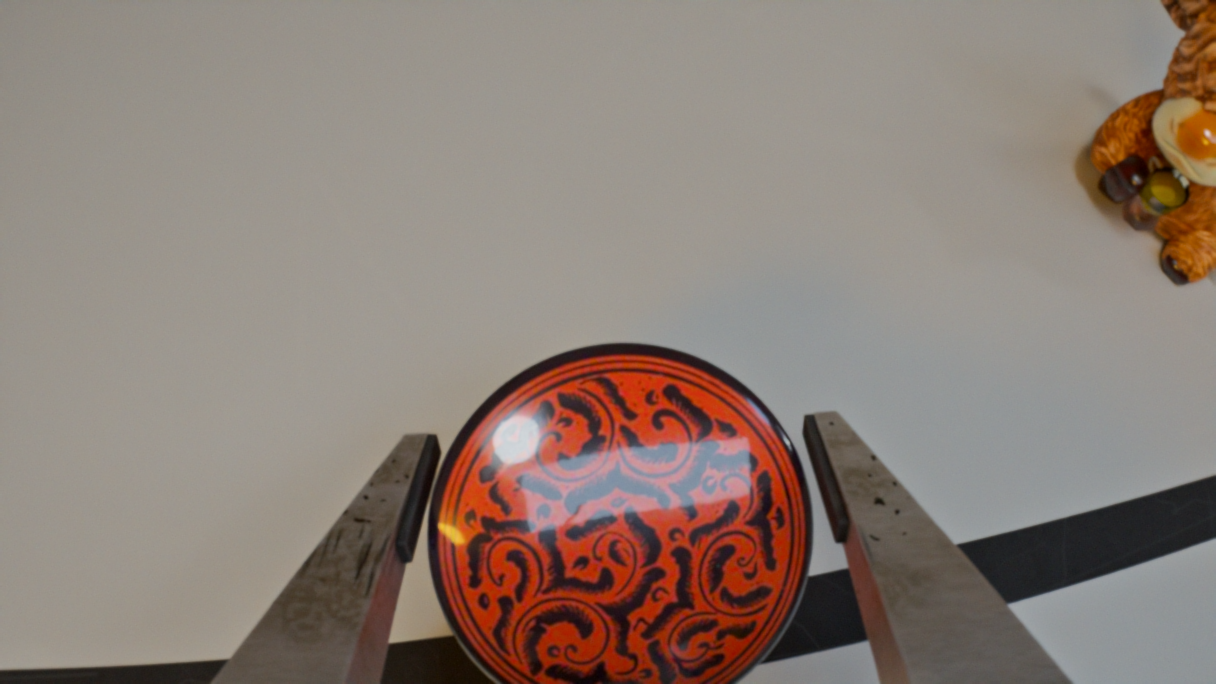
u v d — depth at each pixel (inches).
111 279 9.61
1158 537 8.58
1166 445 9.20
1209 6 8.00
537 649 5.47
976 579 4.41
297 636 4.37
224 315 9.44
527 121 11.16
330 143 10.83
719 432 5.67
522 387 5.59
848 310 9.90
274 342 9.29
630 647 5.51
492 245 10.11
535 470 5.49
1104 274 10.45
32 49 11.82
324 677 4.10
